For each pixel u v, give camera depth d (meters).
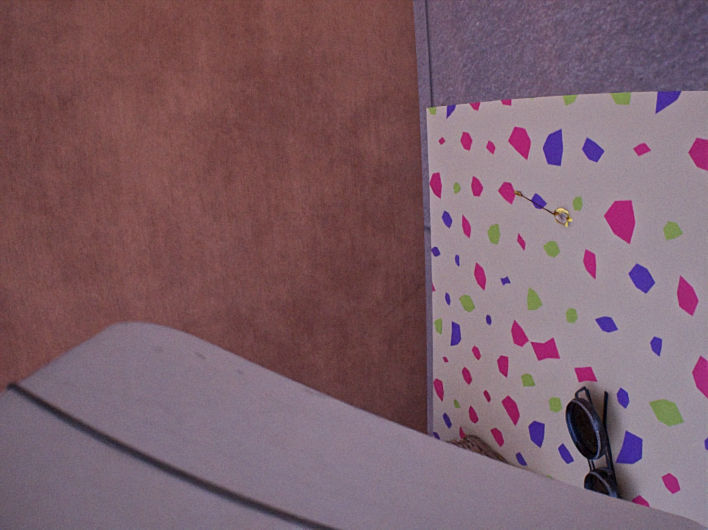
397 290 0.743
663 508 0.302
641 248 0.312
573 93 0.350
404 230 0.724
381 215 0.705
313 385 0.727
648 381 0.317
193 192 0.603
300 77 0.619
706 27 0.228
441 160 0.559
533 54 0.383
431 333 0.653
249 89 0.599
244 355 0.677
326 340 0.718
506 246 0.468
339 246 0.693
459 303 0.570
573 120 0.355
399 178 0.703
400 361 0.774
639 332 0.322
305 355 0.711
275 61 0.603
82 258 0.568
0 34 0.464
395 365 0.772
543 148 0.395
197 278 0.629
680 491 0.287
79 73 0.516
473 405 0.569
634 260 0.320
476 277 0.527
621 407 0.345
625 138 0.310
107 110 0.540
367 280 0.720
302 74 0.619
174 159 0.585
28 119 0.504
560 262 0.397
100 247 0.574
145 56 0.542
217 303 0.647
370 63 0.648
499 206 0.468
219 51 0.574
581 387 0.373
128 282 0.597
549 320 0.421
